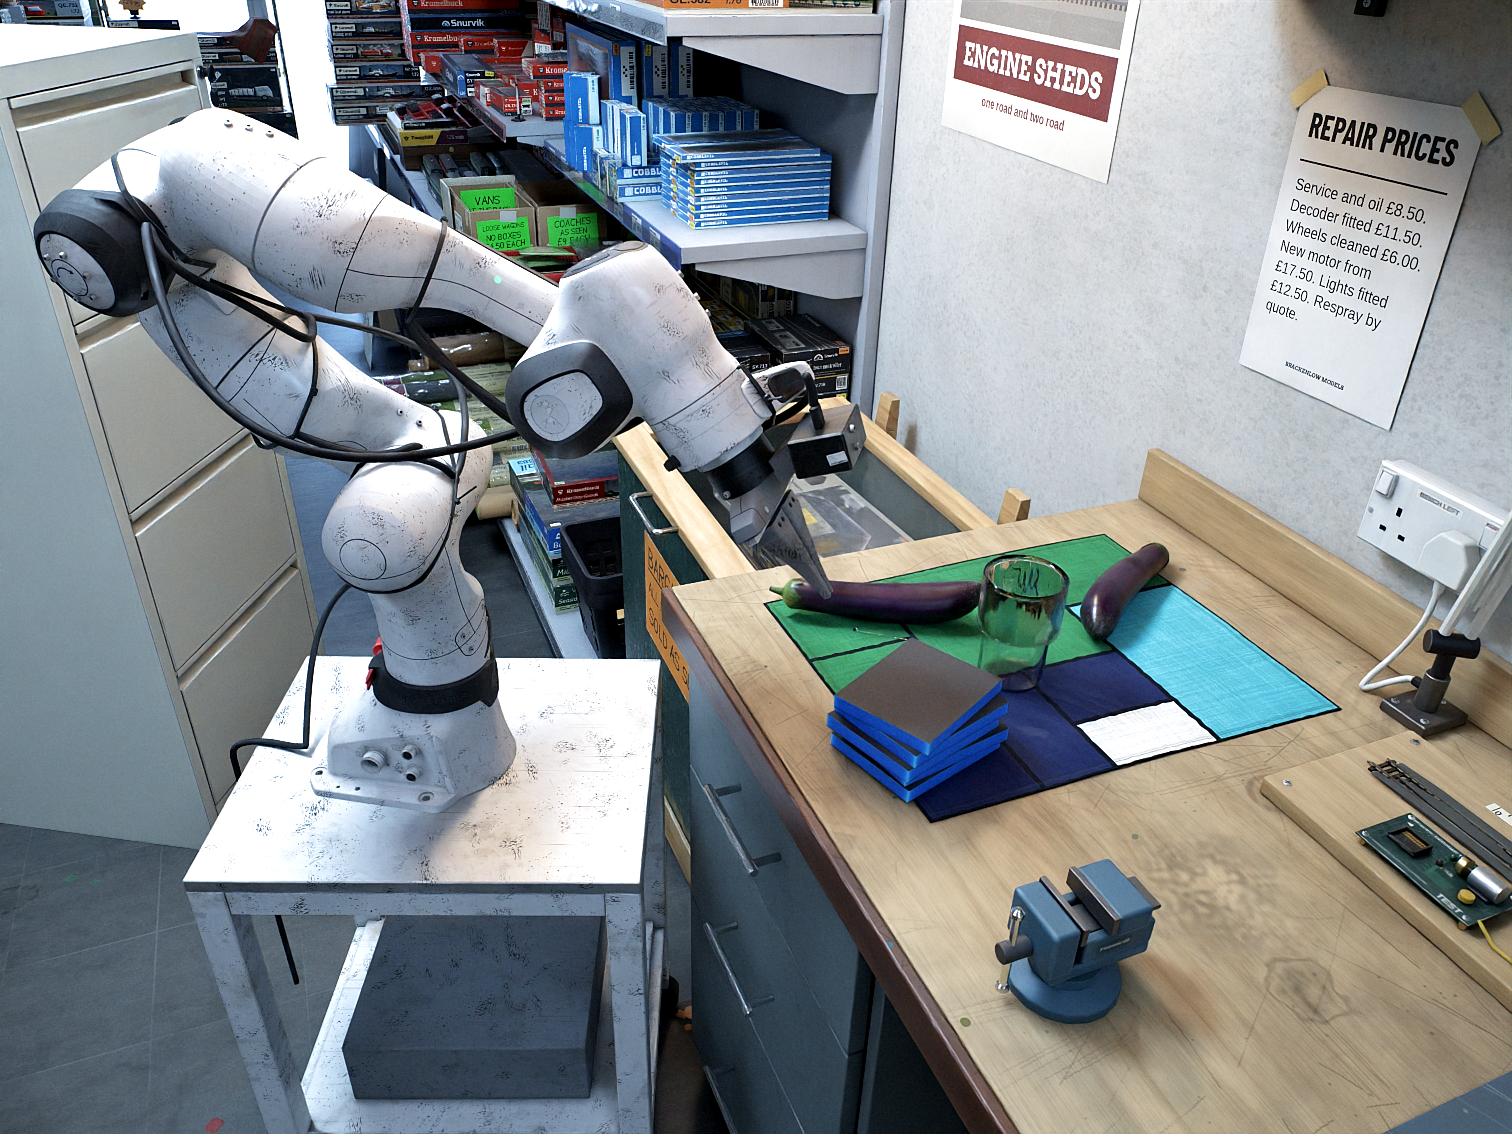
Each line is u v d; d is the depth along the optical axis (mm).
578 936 1500
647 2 1757
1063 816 950
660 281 843
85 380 1590
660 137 2028
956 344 1844
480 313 980
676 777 1945
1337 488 1193
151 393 1734
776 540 904
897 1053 1008
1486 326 1010
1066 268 1547
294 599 2221
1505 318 992
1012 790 973
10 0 3881
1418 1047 763
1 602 1804
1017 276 1655
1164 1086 733
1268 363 1247
